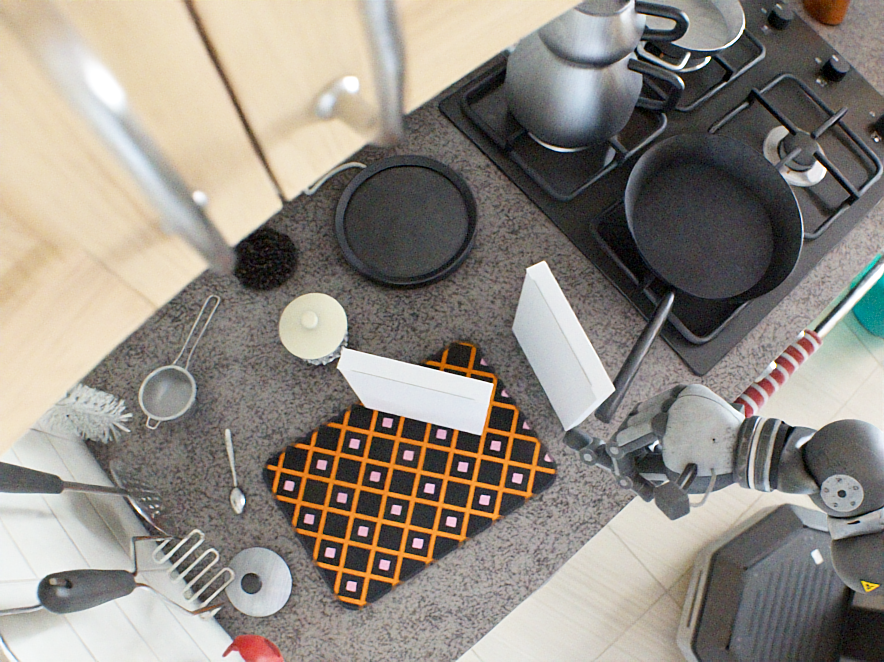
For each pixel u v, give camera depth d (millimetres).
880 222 928
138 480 675
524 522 823
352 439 820
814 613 1470
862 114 952
